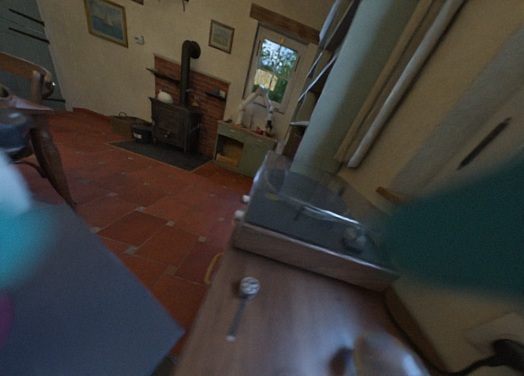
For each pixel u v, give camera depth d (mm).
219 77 2419
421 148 442
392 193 447
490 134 365
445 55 460
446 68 443
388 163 535
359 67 641
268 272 297
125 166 1767
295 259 303
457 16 464
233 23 2115
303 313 251
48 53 2246
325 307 272
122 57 2424
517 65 344
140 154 2129
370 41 602
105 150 1929
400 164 487
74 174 1392
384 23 576
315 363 201
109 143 2113
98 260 217
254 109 2577
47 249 209
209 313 210
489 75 356
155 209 1345
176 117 2214
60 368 136
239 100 2538
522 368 185
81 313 168
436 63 481
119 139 2340
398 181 491
